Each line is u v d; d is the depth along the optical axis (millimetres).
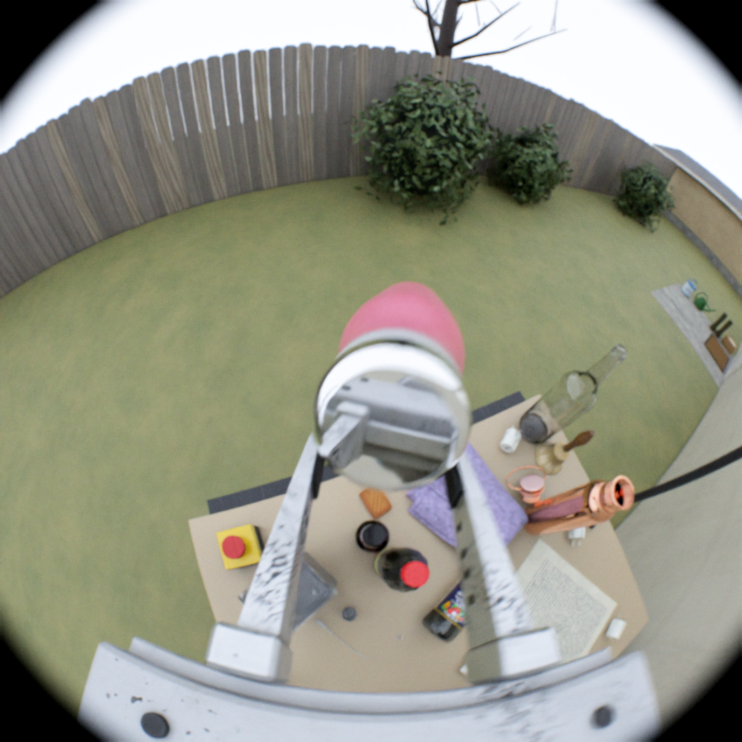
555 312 2196
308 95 2196
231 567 401
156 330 1766
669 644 296
